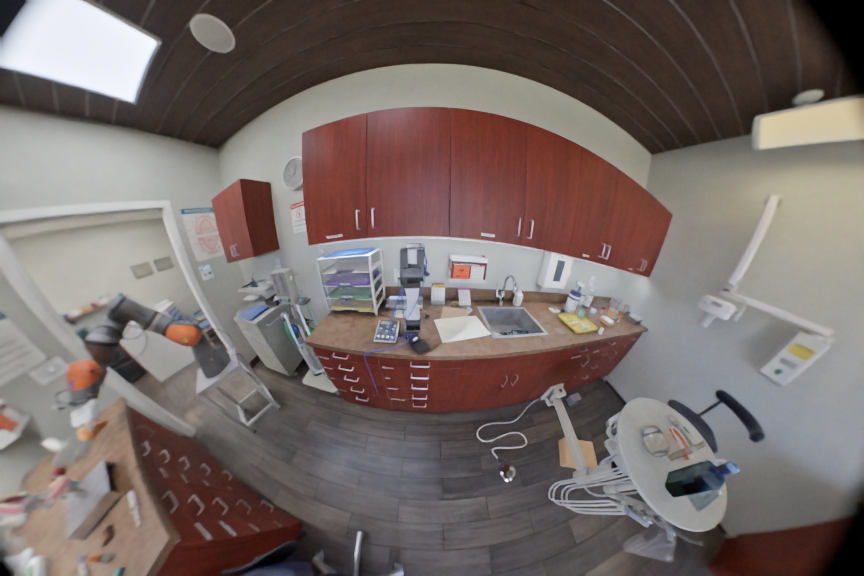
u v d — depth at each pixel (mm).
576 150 371
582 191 474
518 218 620
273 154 641
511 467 619
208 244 705
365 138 471
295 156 684
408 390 915
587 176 424
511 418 1010
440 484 610
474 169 533
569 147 375
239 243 731
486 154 488
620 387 782
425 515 428
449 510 448
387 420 1083
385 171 559
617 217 477
